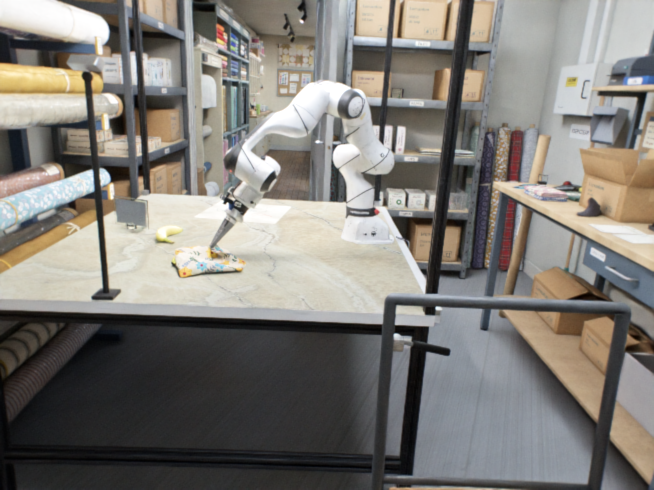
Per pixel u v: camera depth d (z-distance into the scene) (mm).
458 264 3785
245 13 8267
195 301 1410
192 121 3926
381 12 3312
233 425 2028
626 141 2836
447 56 3790
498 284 3747
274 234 2110
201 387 2273
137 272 1606
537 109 3910
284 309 1390
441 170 1281
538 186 2470
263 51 10603
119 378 2315
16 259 1842
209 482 1734
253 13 8218
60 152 2724
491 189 4086
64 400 2142
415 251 3794
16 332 1980
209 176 5792
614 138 2768
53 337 2229
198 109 4617
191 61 3821
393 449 1938
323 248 1953
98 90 2453
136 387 2252
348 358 2583
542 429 2109
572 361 2232
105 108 2366
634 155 2211
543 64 3817
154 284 1516
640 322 2651
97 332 2645
